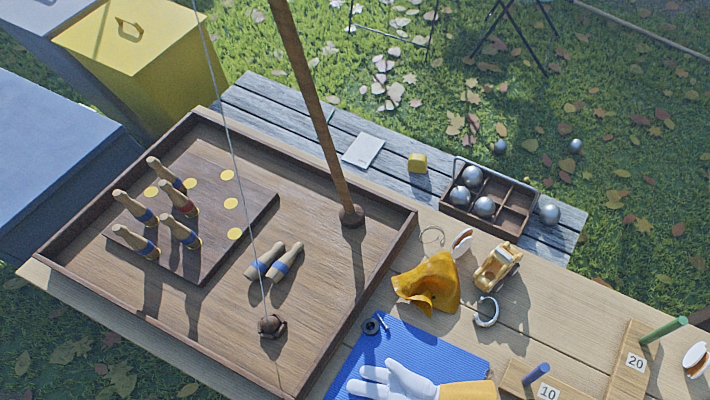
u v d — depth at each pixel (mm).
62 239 852
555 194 1937
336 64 2257
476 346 829
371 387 761
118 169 1247
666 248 1835
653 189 1971
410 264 902
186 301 826
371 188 986
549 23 2354
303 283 853
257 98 1522
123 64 1313
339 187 798
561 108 2183
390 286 878
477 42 2372
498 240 938
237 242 874
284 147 1029
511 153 2018
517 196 1364
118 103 1697
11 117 1181
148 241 816
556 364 820
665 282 1736
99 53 1330
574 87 2237
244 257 873
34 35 1396
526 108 2161
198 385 1479
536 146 2040
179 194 833
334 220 922
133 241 783
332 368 799
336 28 2387
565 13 2538
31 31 1362
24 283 1619
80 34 1365
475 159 1973
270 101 1518
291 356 787
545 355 827
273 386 734
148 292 831
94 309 830
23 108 1197
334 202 943
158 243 859
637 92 2260
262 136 1041
